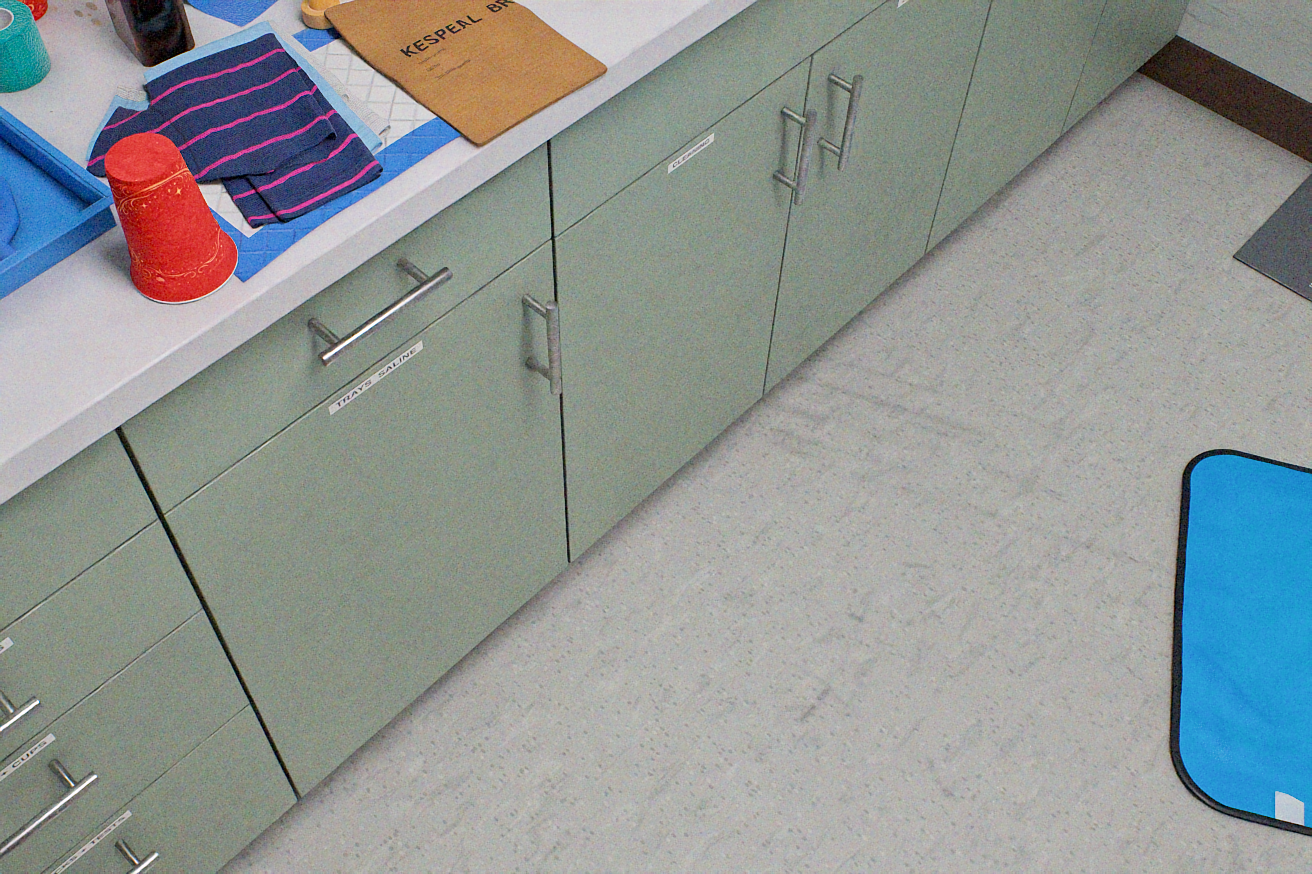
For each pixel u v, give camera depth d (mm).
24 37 1111
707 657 1850
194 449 1096
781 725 1794
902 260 2107
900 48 1660
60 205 1055
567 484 1663
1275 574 1950
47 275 1015
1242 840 1717
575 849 1688
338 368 1178
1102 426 2106
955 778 1756
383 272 1148
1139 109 2559
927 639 1876
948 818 1724
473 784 1734
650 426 1750
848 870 1681
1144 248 2340
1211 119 2547
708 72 1356
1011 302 2256
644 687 1821
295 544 1287
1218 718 1808
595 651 1851
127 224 954
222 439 1116
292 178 1067
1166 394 2148
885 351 2185
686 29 1236
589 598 1900
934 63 1763
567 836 1697
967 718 1807
